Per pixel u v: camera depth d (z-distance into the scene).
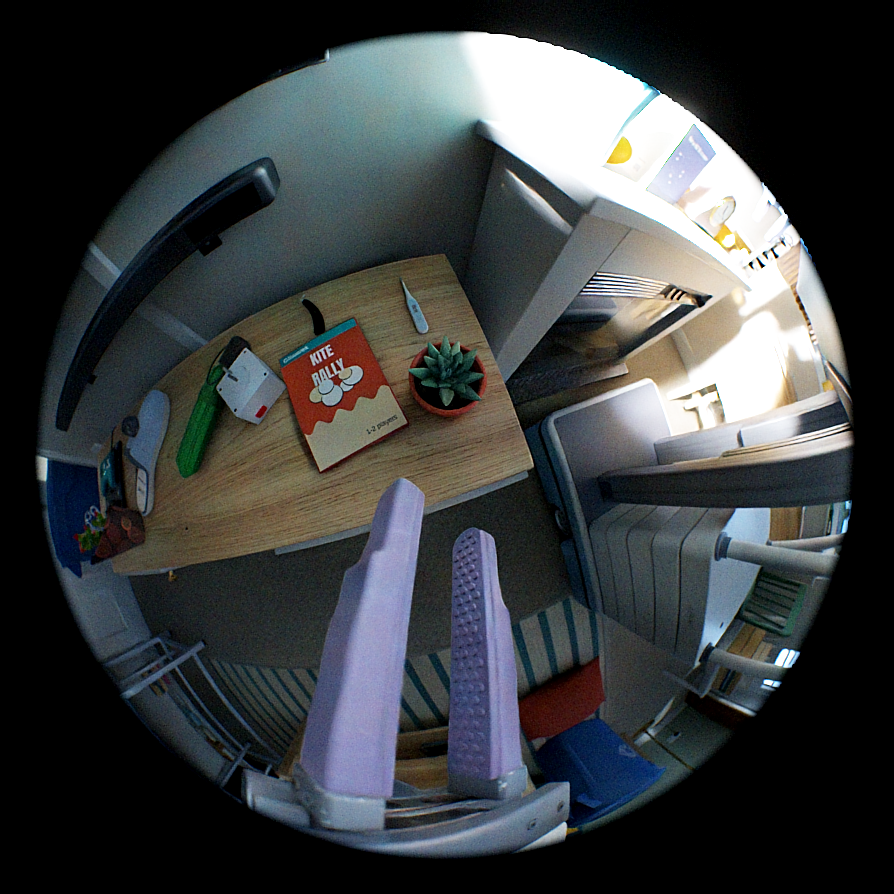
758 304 0.355
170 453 0.282
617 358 0.845
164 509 0.265
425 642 0.732
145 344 0.223
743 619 0.346
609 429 0.658
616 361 0.857
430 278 0.364
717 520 0.262
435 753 0.515
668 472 0.378
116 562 0.197
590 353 0.704
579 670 0.675
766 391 0.350
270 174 0.110
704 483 0.286
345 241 0.320
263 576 0.708
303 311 0.339
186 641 0.557
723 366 0.541
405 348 0.342
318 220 0.254
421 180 0.241
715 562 0.219
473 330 0.355
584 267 0.247
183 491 0.278
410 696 0.680
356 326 0.327
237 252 0.226
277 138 0.081
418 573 0.769
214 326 0.335
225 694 0.525
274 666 0.638
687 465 0.346
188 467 0.249
